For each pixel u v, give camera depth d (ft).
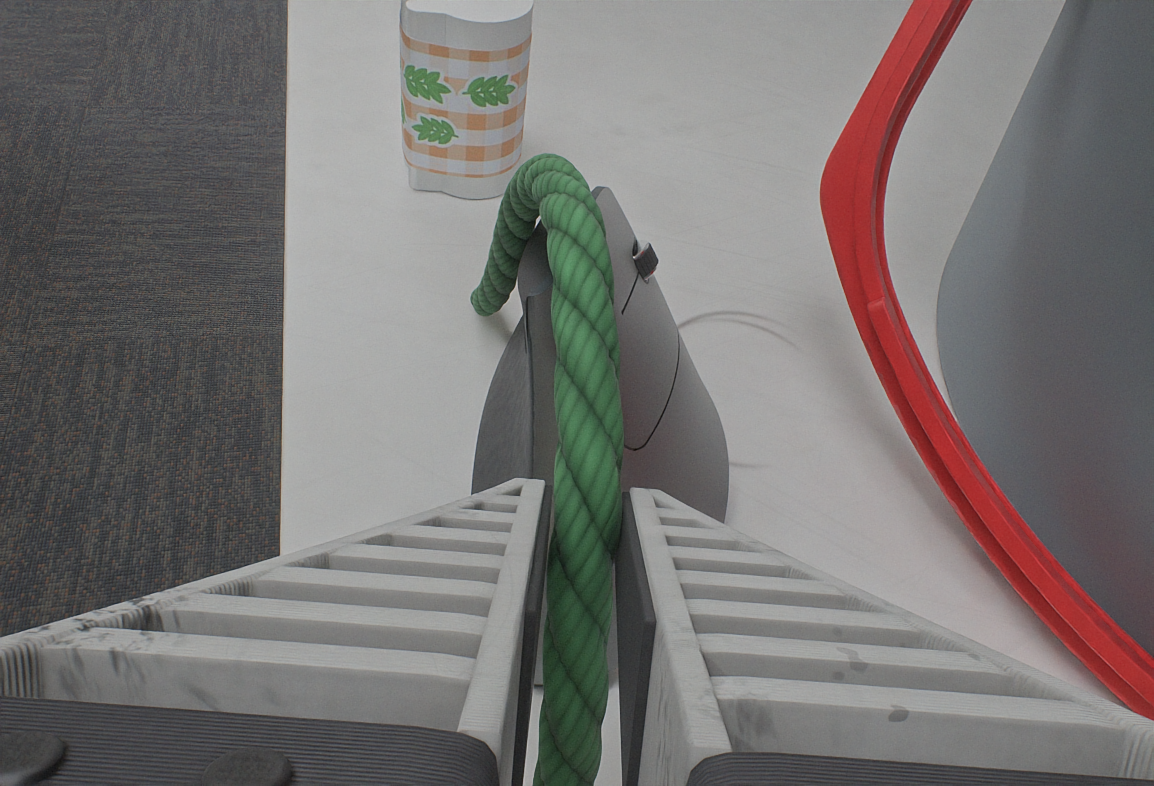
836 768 0.182
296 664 0.208
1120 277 0.636
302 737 0.176
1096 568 0.715
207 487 4.135
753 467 0.801
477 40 0.850
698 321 0.910
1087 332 0.673
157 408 4.374
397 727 0.182
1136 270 0.621
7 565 3.780
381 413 0.787
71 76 5.940
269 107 6.001
